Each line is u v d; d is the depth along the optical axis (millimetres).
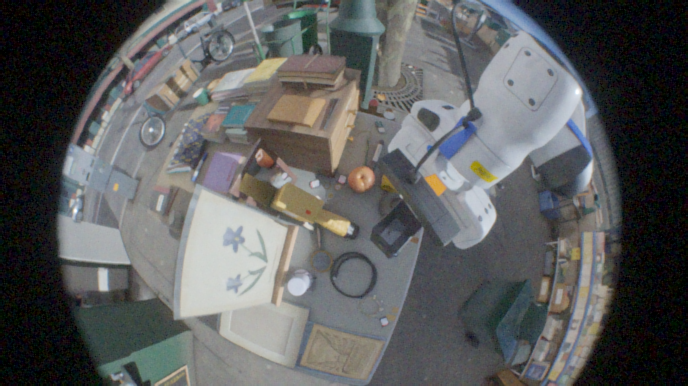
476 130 108
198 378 1008
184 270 210
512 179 1343
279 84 386
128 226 1283
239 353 1102
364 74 851
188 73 1133
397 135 230
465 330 1121
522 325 538
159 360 587
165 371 606
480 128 104
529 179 1353
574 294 525
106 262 724
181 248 1243
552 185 93
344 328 493
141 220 1293
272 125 359
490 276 1191
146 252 1230
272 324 483
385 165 192
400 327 1149
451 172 193
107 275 735
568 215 949
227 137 603
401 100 1462
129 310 645
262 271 414
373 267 511
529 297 615
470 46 1961
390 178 202
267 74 489
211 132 525
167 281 1187
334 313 501
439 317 1152
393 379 1067
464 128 108
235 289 330
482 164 123
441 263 1221
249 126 361
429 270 1214
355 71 392
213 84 647
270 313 489
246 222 341
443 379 1039
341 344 480
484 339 853
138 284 1157
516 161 98
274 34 841
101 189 653
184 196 564
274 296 462
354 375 458
